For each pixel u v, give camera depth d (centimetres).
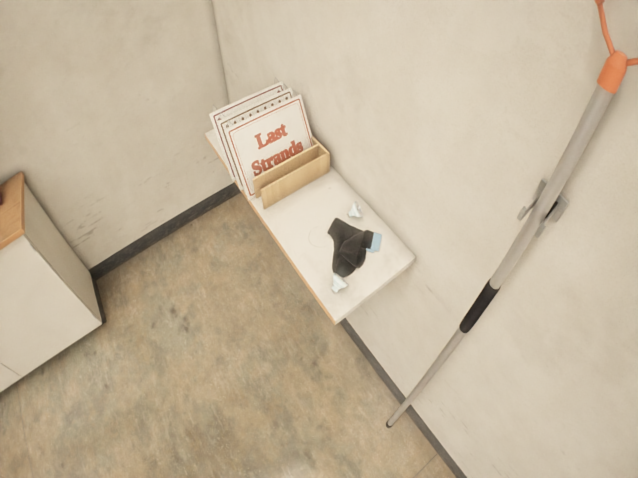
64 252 157.2
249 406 159.5
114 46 130.9
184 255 208.5
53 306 142.6
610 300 49.6
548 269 60.2
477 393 99.2
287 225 105.3
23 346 140.8
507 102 54.0
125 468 138.5
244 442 149.7
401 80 73.9
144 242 207.6
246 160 106.9
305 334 181.1
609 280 48.7
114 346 173.7
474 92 59.1
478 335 88.1
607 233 46.4
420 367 126.3
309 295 194.0
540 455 81.7
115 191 174.1
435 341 109.1
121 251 199.1
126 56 137.3
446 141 70.7
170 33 144.4
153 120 165.8
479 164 65.6
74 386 158.9
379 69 78.3
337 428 154.1
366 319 152.3
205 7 147.2
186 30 148.5
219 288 196.0
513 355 78.4
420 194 85.9
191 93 171.0
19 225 111.3
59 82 122.9
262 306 190.0
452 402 115.5
